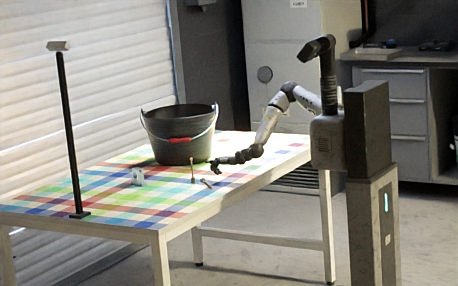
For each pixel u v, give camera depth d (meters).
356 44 6.032
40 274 4.623
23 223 3.601
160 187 3.771
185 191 3.685
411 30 6.137
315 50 3.405
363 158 3.384
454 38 5.994
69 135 3.388
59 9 4.666
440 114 5.706
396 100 5.630
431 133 5.592
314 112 3.743
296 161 4.140
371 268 3.465
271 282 4.654
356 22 6.131
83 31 4.826
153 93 5.343
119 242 5.131
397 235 3.632
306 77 5.839
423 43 5.871
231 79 6.205
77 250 4.840
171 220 3.334
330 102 3.499
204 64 5.923
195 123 4.016
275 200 6.006
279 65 5.922
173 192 3.685
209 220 5.710
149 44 5.289
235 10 6.197
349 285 4.537
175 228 3.347
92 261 4.957
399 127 5.687
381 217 3.479
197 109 4.285
